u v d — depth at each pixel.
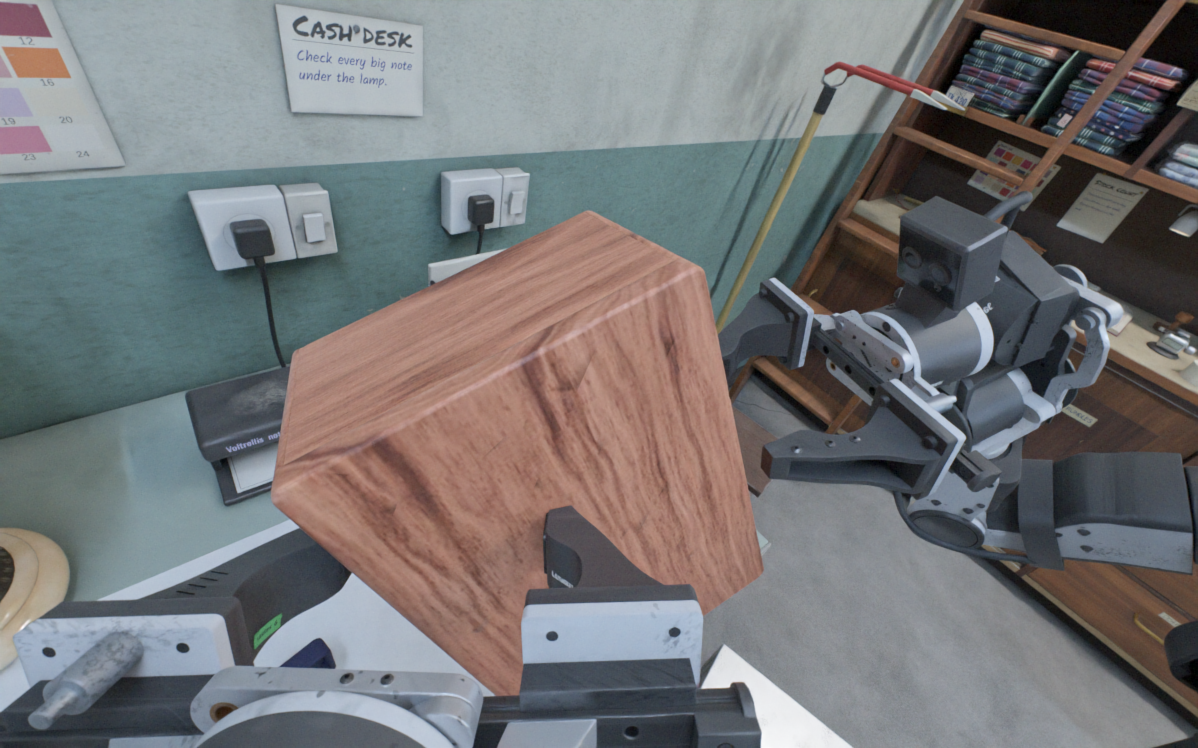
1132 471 0.363
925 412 0.234
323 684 0.098
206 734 0.090
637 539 0.220
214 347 0.665
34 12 0.406
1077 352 1.360
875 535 1.720
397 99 0.617
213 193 0.548
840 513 1.759
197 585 0.141
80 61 0.440
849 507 1.789
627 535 0.216
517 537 0.187
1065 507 0.379
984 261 0.238
